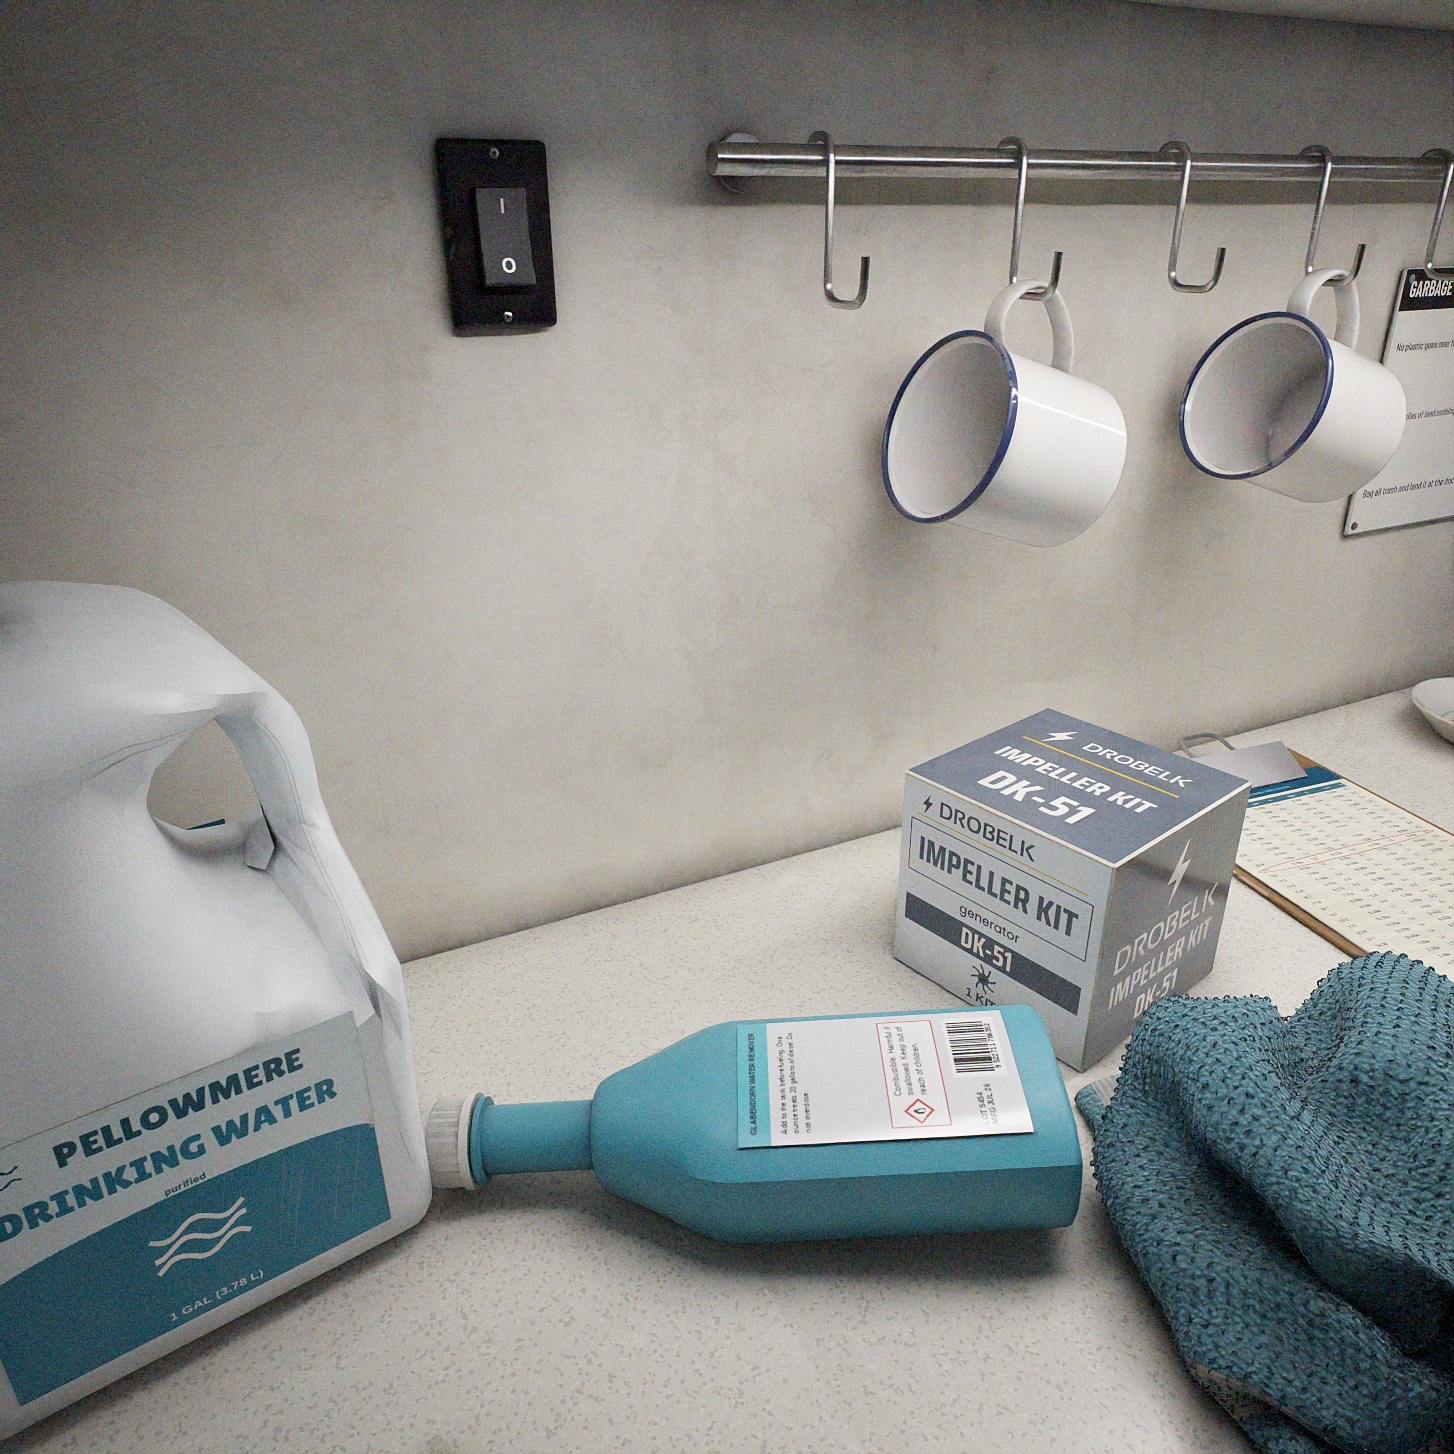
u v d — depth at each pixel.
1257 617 0.760
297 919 0.372
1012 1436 0.338
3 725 0.278
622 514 0.523
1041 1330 0.370
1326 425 0.569
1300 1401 0.322
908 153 0.475
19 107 0.372
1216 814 0.485
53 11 0.367
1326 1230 0.330
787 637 0.592
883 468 0.547
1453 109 0.666
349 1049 0.353
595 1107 0.407
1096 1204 0.417
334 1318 0.376
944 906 0.517
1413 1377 0.312
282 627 0.473
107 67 0.378
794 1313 0.376
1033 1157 0.375
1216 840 0.495
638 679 0.560
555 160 0.453
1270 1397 0.325
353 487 0.465
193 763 0.477
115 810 0.298
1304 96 0.612
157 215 0.400
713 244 0.495
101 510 0.426
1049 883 0.464
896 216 0.529
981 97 0.526
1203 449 0.628
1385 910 0.583
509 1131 0.409
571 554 0.519
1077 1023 0.474
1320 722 0.809
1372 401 0.581
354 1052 0.355
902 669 0.636
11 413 0.402
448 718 0.522
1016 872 0.477
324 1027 0.345
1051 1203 0.380
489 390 0.475
